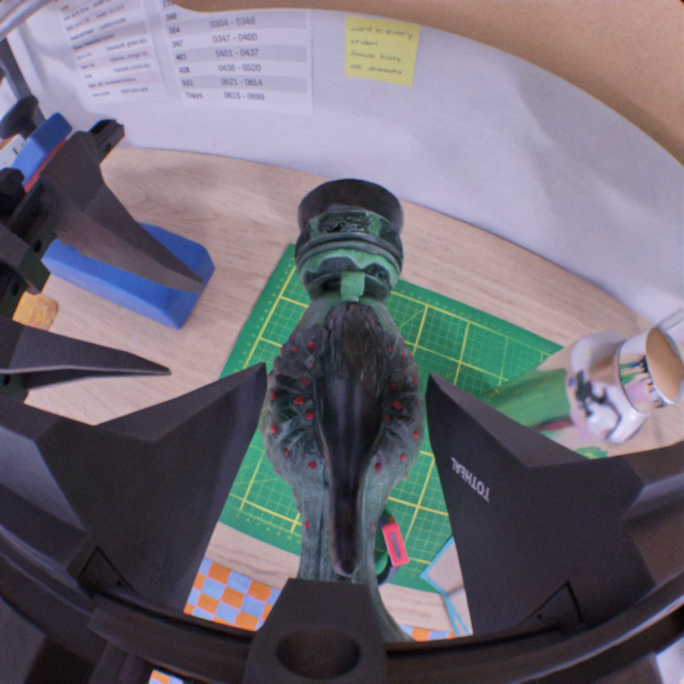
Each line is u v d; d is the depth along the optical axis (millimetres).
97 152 104
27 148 126
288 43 253
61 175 76
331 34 235
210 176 411
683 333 360
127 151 442
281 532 256
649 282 333
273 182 407
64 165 76
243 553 249
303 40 247
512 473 52
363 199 134
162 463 52
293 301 338
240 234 371
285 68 286
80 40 230
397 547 221
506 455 54
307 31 235
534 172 302
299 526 260
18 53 211
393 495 274
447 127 302
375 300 128
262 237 371
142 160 429
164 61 290
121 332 318
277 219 382
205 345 319
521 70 203
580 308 364
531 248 408
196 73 308
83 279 278
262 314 331
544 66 76
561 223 345
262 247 365
